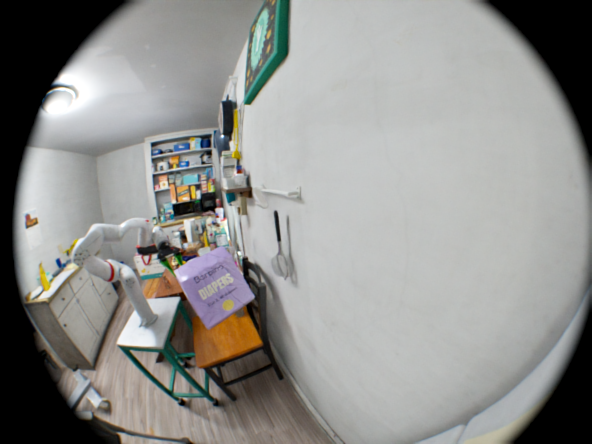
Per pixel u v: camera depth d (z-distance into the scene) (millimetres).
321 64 237
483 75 58
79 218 1118
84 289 775
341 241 309
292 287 569
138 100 824
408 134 160
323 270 380
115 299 1370
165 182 2312
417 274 187
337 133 260
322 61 232
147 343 494
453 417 102
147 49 340
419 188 168
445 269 153
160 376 826
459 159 118
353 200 265
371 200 234
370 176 226
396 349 223
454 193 132
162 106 1163
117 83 437
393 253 216
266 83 467
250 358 1246
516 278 78
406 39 101
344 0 119
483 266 112
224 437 524
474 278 122
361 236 264
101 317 937
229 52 723
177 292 916
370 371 283
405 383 202
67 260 721
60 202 654
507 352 70
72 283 596
